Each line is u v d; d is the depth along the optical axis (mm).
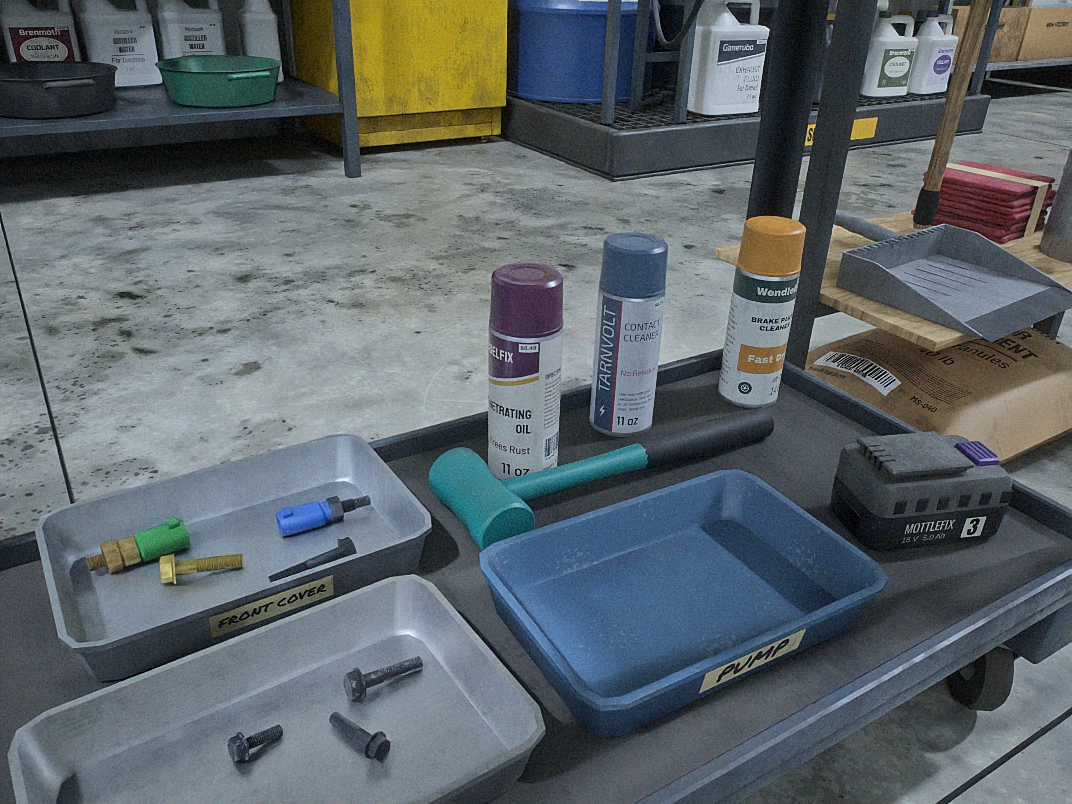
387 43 2702
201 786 513
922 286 1152
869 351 1292
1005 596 661
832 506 781
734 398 959
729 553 723
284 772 524
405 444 844
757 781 541
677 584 686
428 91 2838
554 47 2936
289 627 580
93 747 525
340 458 797
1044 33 4295
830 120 1017
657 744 555
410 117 2884
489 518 689
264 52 2718
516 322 728
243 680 571
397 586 620
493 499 700
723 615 656
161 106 2390
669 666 609
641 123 2719
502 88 2973
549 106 2956
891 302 1094
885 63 3237
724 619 652
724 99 2835
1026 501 791
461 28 2806
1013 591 666
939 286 1156
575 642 627
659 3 3228
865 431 919
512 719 539
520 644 629
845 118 1015
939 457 728
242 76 2304
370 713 565
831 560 681
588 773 534
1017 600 657
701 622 649
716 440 849
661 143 2689
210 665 555
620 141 2604
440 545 728
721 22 2735
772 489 735
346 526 740
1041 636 732
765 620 653
